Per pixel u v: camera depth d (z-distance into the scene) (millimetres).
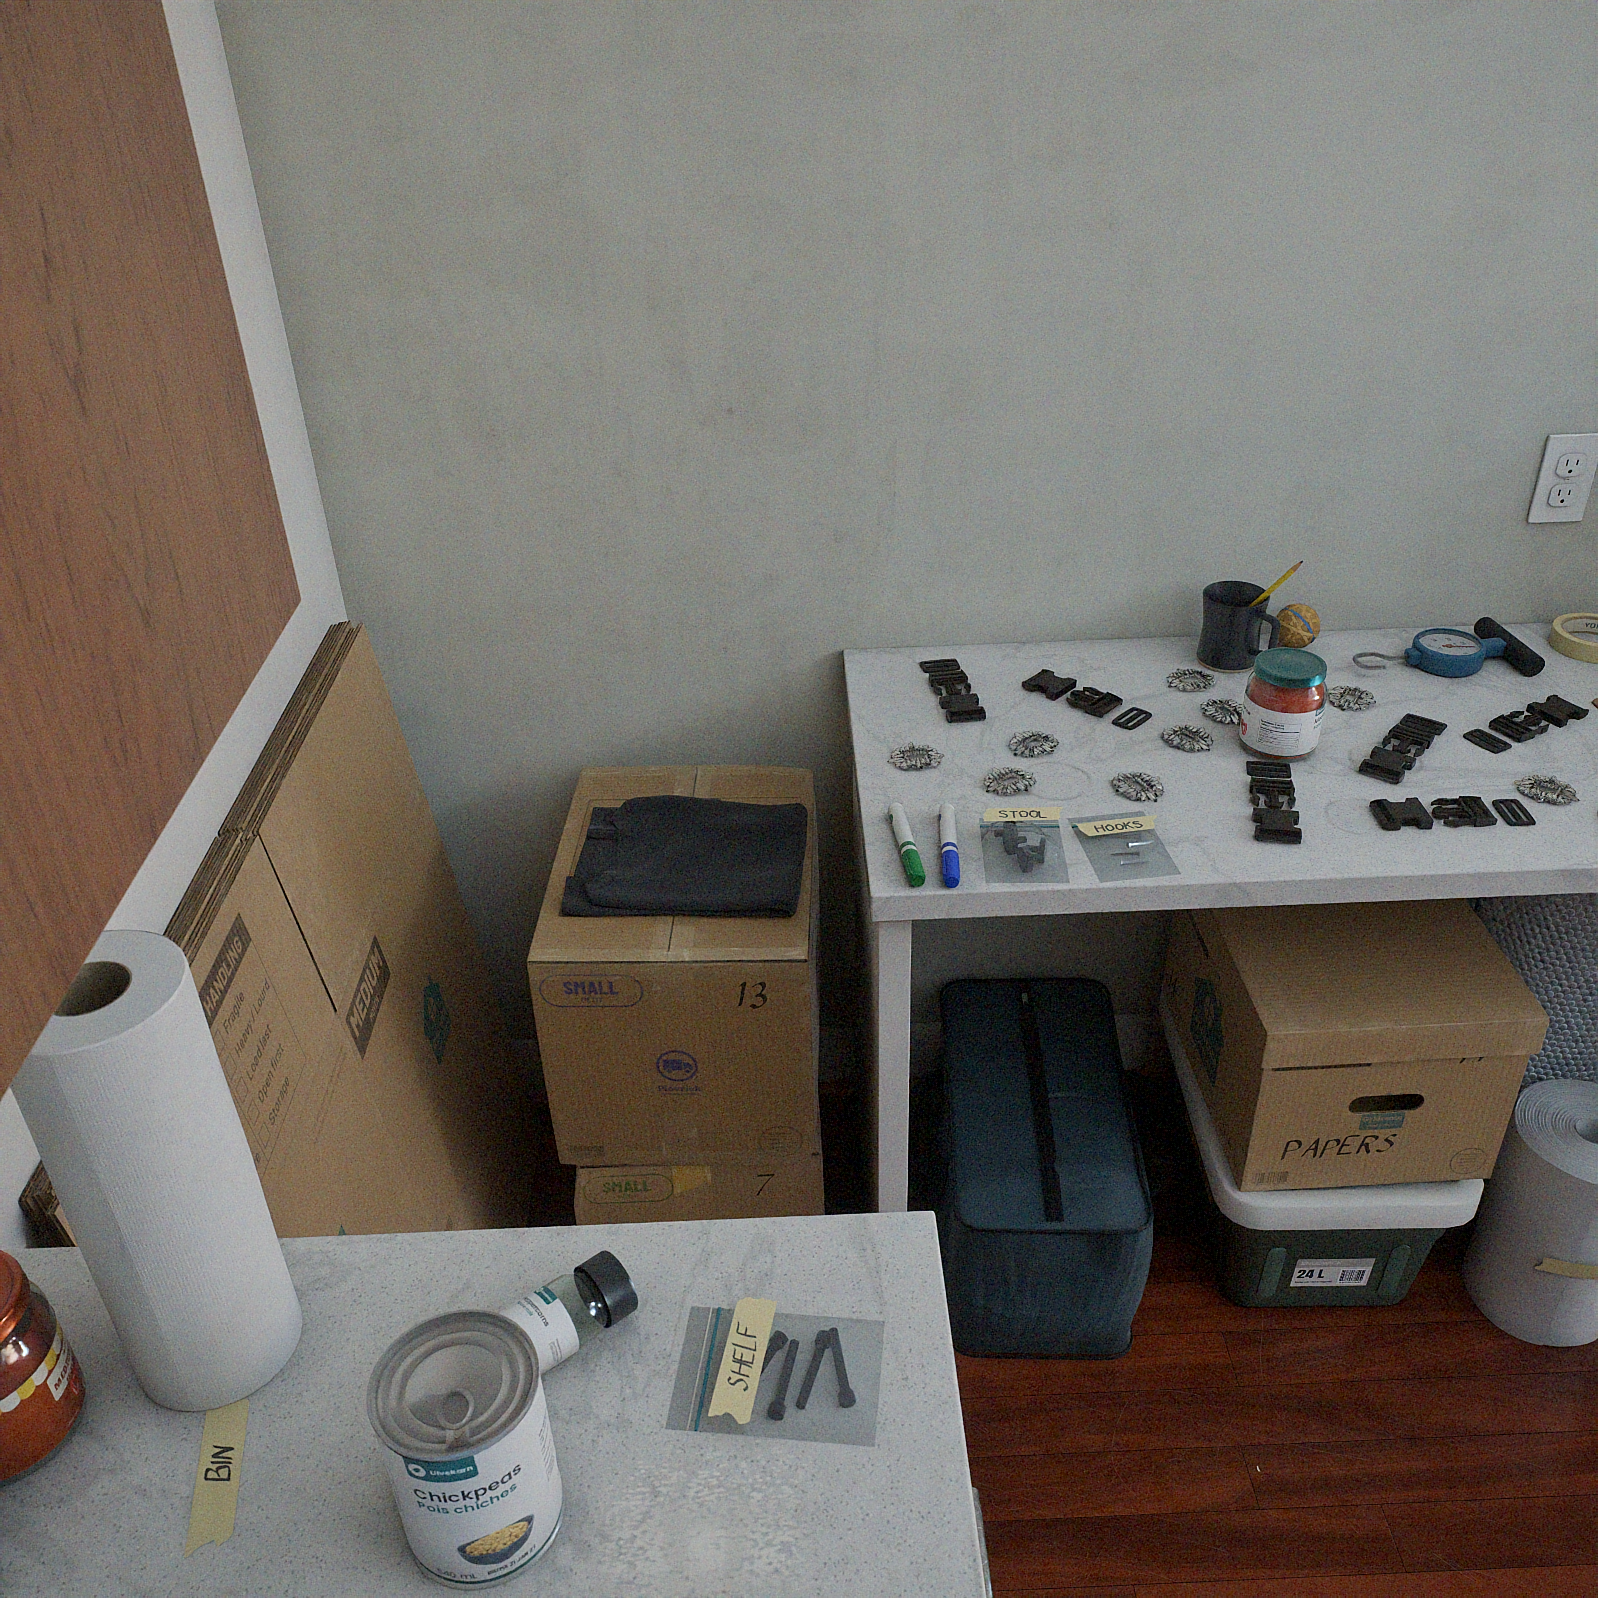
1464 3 1558
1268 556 1896
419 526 1840
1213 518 1866
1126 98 1598
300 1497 812
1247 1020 1750
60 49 484
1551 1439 1815
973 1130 1946
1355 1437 1825
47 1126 736
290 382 1717
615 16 1541
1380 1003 1721
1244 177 1645
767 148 1614
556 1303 864
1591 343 1759
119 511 514
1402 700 1792
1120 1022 2308
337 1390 868
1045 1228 1806
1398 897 1510
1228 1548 1711
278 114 1581
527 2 1531
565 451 1793
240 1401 863
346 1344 895
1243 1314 1981
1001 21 1554
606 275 1682
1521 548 1901
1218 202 1659
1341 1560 1695
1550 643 1901
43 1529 800
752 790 1923
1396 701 1790
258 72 1559
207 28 1502
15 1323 794
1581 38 1579
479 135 1599
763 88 1582
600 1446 833
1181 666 1881
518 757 2026
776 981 1643
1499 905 1887
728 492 1828
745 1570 771
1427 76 1595
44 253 468
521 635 1925
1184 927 2021
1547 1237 1839
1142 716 1776
